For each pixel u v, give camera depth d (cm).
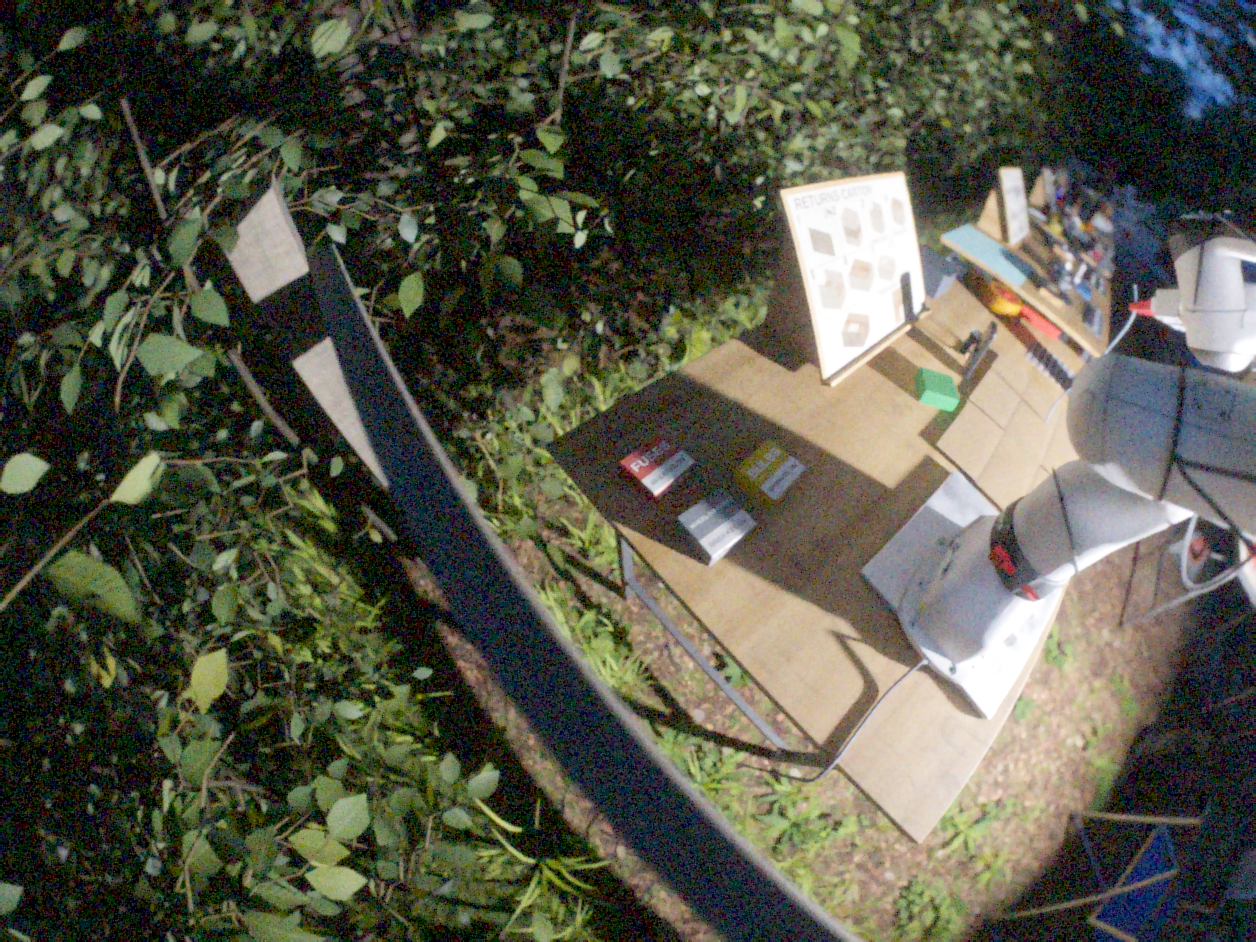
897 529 55.5
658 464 56.6
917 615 46.6
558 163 70.6
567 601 124.6
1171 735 65.7
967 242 114.2
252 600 63.4
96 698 76.8
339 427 52.7
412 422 24.3
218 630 51.8
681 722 106.9
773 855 81.7
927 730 40.8
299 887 63.6
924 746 39.8
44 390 142.4
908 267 75.0
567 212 63.1
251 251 29.7
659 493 55.2
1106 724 92.0
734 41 87.2
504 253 171.9
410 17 63.2
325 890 22.5
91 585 12.2
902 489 59.0
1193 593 76.4
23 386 18.2
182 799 21.5
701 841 13.5
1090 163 1377.4
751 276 132.6
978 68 118.5
